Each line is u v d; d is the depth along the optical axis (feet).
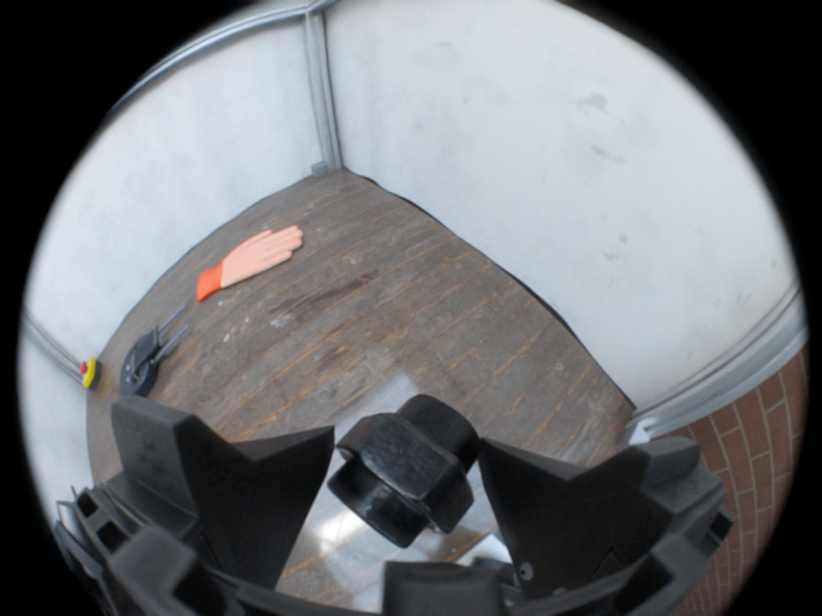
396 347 1.204
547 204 0.912
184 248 1.581
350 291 1.334
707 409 0.525
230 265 1.392
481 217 1.271
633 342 0.913
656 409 0.827
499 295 1.329
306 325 1.254
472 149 0.964
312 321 1.262
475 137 0.893
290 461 0.219
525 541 0.206
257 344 1.214
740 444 0.600
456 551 0.859
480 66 0.521
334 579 0.797
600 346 1.116
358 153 1.688
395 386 1.131
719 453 0.818
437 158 1.195
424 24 0.385
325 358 1.182
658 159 0.351
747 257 0.202
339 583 0.791
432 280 1.361
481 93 0.657
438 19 0.326
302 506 0.240
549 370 1.162
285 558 0.194
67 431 0.576
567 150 0.636
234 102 0.841
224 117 0.909
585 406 1.088
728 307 0.379
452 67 0.605
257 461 0.169
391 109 1.077
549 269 1.163
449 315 1.273
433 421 0.333
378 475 0.267
